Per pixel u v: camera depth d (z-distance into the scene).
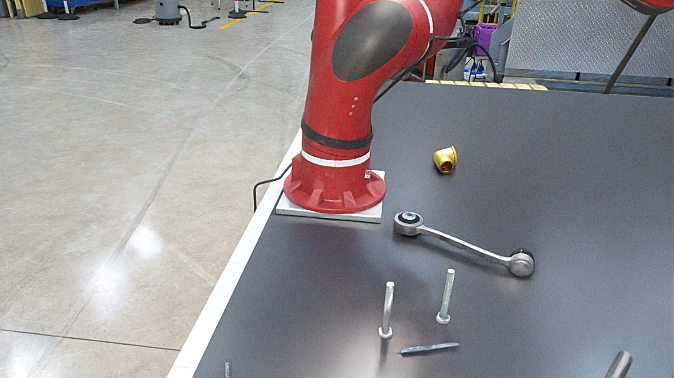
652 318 0.698
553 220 0.933
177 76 4.354
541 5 4.422
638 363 0.622
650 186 1.079
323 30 0.812
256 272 0.760
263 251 0.811
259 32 6.363
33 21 6.510
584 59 4.596
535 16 4.471
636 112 1.552
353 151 0.887
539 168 1.145
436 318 0.678
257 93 3.983
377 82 0.807
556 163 1.174
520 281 0.763
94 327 1.611
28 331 1.586
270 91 4.045
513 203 0.988
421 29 0.788
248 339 0.635
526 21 4.499
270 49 5.475
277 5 8.729
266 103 3.761
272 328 0.654
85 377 1.433
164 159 2.793
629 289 0.755
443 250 0.831
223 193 2.458
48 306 1.692
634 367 0.616
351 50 0.763
